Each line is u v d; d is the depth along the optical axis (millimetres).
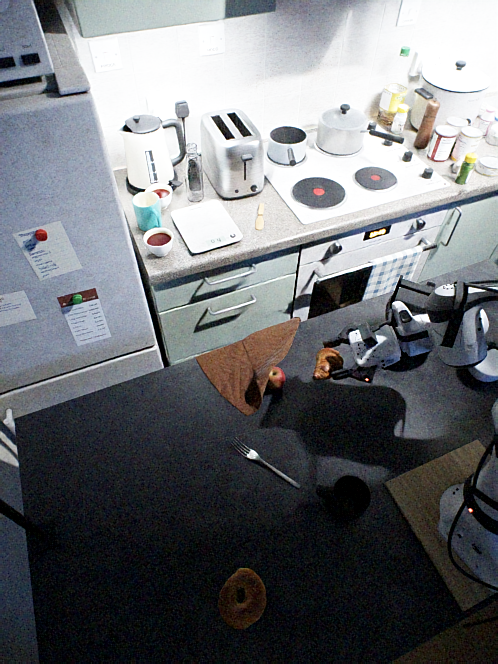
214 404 1181
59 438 1119
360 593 903
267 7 1105
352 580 918
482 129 1715
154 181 1440
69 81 816
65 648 845
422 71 1721
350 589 908
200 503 1018
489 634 1459
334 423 1146
